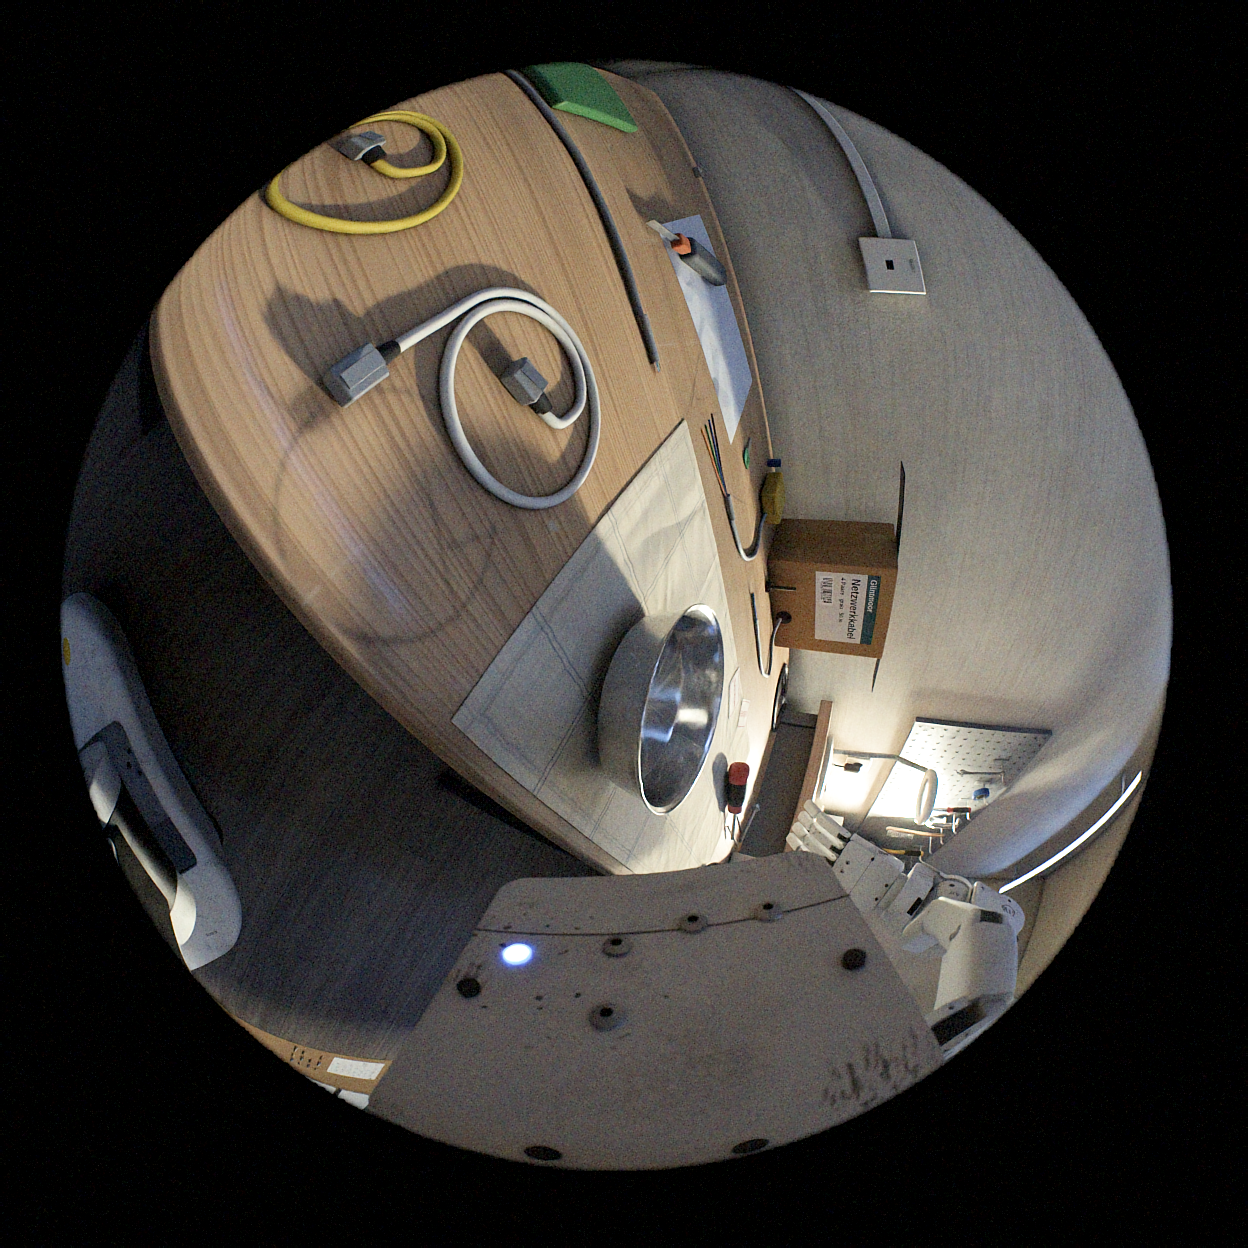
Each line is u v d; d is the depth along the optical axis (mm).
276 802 631
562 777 212
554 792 206
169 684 441
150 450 346
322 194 57
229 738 552
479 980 53
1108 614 407
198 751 486
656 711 275
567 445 191
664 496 284
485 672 161
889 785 1152
